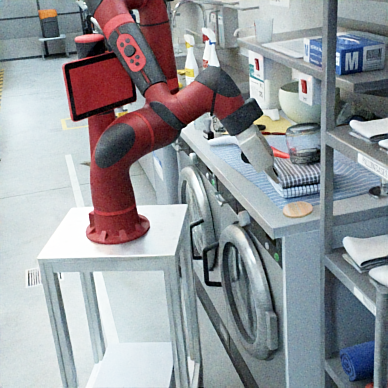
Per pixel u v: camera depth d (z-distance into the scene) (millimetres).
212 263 2382
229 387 2331
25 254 3483
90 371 2485
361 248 1487
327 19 1319
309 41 1702
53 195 4281
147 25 1718
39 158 5066
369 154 1258
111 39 1561
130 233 1847
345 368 1616
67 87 1605
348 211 1577
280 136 2192
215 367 2442
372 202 1617
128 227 1841
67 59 9410
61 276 3383
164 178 2842
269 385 1957
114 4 1566
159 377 2045
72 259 1762
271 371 1906
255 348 1863
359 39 1631
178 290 1773
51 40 9683
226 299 2133
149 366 2101
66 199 4194
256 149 1489
